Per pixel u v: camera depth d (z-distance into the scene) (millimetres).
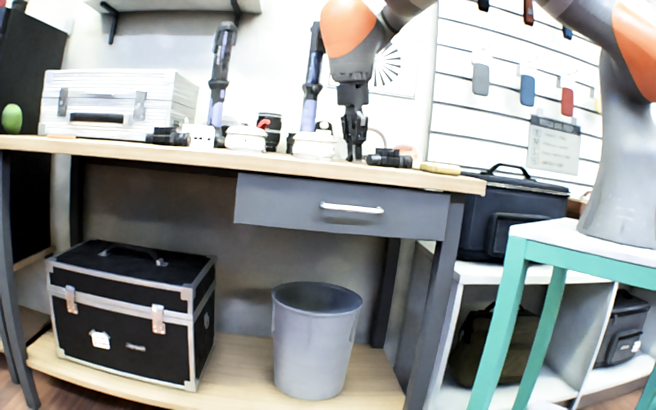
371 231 805
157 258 1019
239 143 890
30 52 914
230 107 1267
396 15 825
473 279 976
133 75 869
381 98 1308
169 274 959
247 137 894
